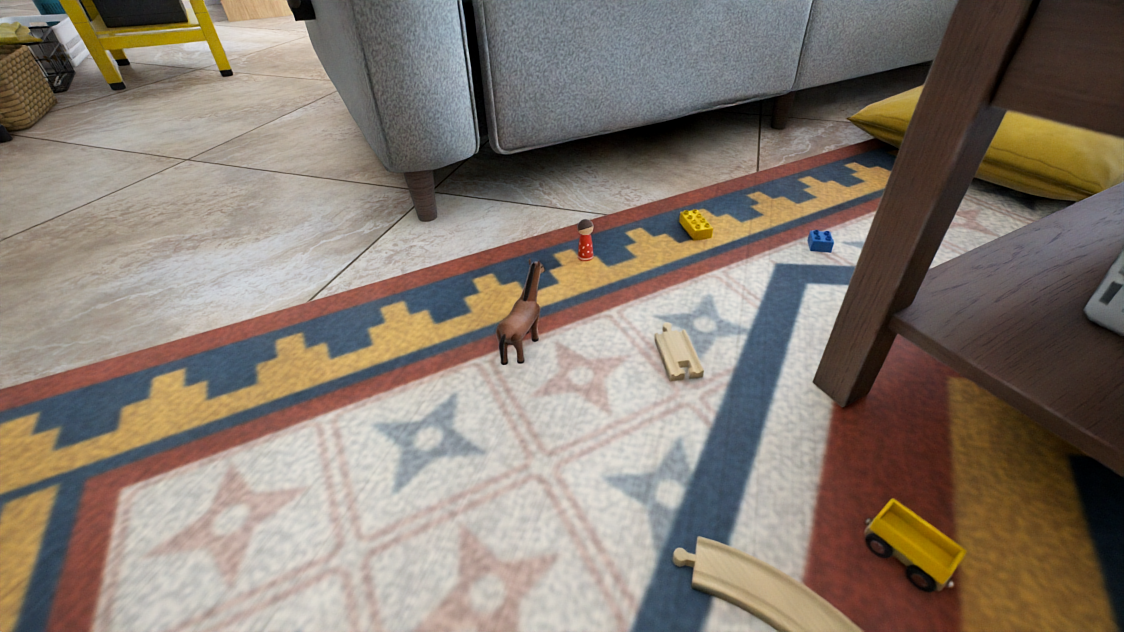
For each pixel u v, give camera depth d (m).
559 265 0.798
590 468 0.517
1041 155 0.873
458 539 0.461
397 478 0.510
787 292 0.739
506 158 1.133
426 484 0.505
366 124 0.774
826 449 0.531
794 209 0.929
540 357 0.642
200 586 0.432
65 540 0.466
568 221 0.914
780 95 1.201
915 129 0.415
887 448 0.531
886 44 1.199
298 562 0.446
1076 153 0.846
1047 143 0.874
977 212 0.913
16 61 1.310
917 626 0.404
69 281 0.787
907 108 1.038
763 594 0.411
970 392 0.589
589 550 0.452
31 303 0.745
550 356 0.643
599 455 0.529
